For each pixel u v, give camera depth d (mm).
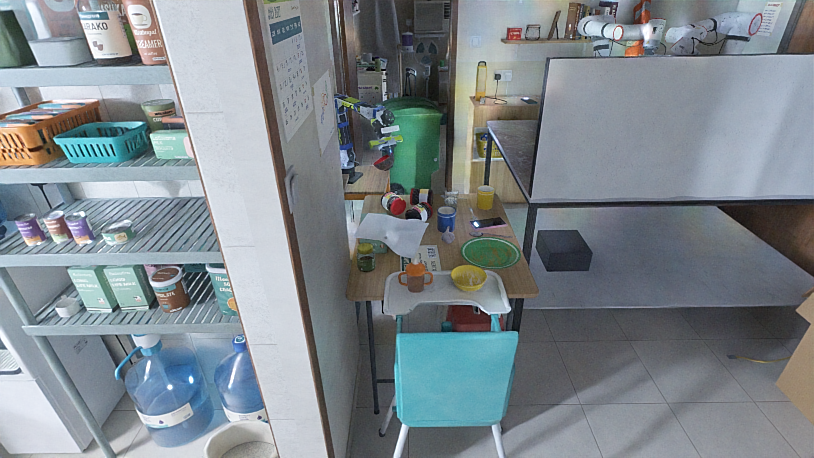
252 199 900
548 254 2465
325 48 1430
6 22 1042
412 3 6467
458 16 3297
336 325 1549
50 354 1483
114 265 1399
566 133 1715
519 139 2564
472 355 1099
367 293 1539
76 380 1761
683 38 2309
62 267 1700
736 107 1654
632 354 2238
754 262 2545
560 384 2079
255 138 834
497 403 1231
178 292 1445
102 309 1462
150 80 1021
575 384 2078
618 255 2636
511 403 1990
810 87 1618
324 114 1390
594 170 1784
